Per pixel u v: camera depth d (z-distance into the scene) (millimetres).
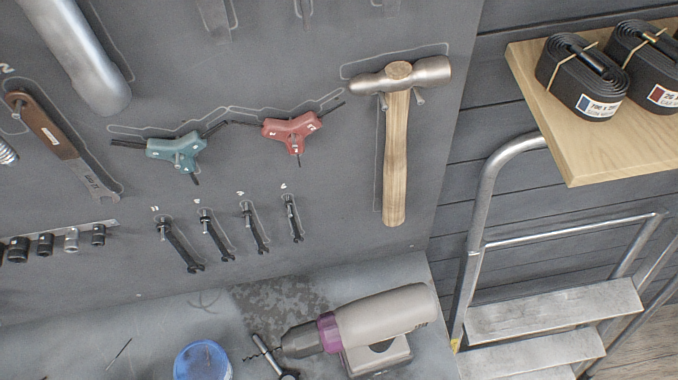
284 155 591
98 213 626
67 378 838
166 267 785
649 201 945
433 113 572
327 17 433
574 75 447
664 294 1092
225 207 666
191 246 741
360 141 593
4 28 387
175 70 454
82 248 691
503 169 747
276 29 435
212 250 763
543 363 1225
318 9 424
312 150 592
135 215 644
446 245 953
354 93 481
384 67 496
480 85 575
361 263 919
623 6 509
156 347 858
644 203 948
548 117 470
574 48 457
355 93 481
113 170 559
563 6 495
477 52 529
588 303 1054
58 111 470
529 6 487
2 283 737
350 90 481
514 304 1057
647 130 457
